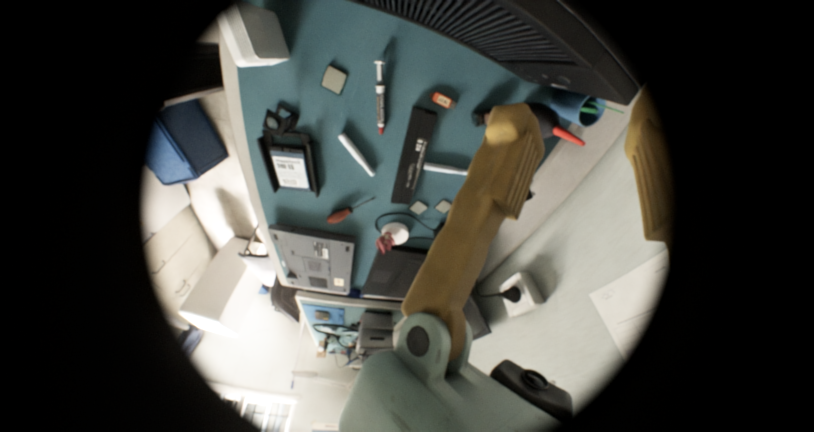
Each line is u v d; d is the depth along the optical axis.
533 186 0.416
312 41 0.219
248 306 1.606
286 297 1.101
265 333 1.830
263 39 0.172
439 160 0.362
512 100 0.288
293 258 0.507
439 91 0.278
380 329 0.795
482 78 0.266
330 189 0.392
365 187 0.394
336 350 1.680
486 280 0.539
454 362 0.057
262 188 0.377
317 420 1.393
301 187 0.369
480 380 0.052
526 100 0.288
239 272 1.455
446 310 0.058
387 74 0.258
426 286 0.062
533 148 0.065
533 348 0.330
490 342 0.452
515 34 0.131
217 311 1.163
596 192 0.286
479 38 0.184
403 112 0.298
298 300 0.772
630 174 0.232
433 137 0.330
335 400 1.584
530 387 0.054
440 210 0.444
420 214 0.456
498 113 0.063
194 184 1.255
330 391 1.635
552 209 0.363
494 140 0.068
